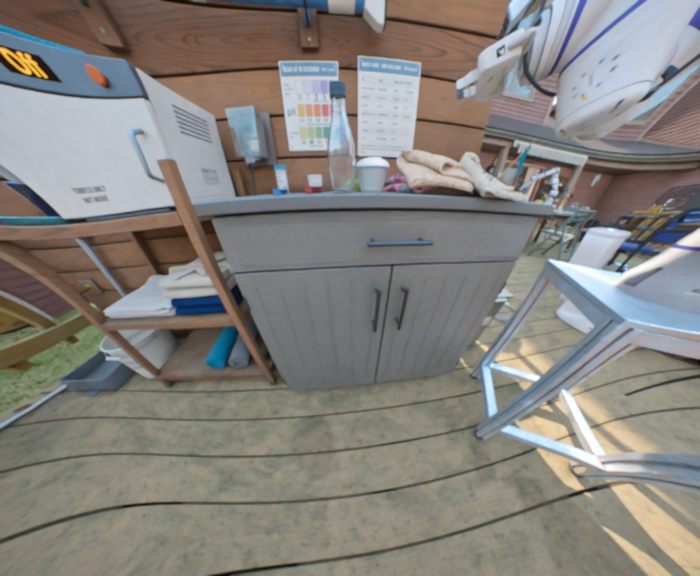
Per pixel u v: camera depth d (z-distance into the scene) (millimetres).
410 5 413
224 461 575
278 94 517
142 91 276
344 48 462
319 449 630
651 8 202
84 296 777
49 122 282
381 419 724
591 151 3573
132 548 387
